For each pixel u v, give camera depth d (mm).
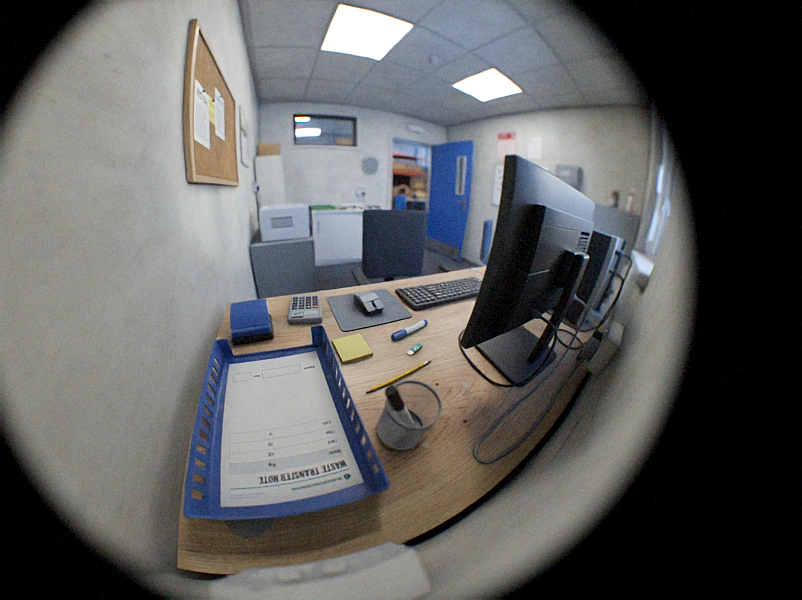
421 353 432
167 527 95
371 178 2992
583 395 183
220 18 367
